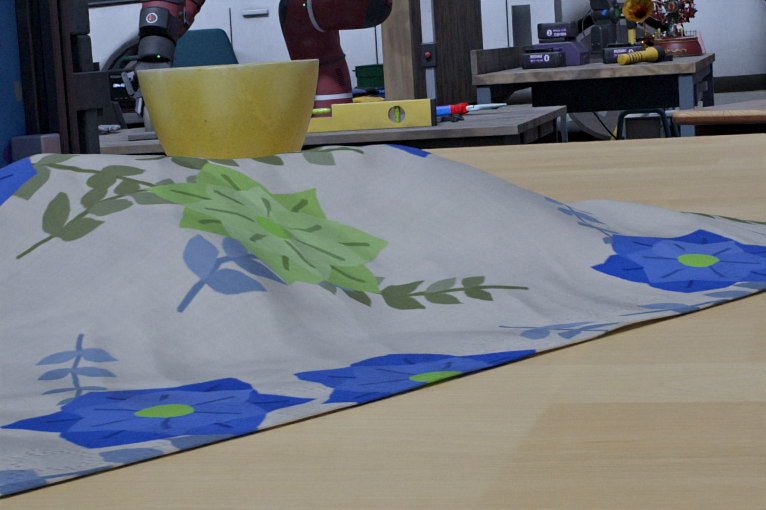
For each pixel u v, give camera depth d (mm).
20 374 417
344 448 333
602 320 450
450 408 363
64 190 501
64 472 323
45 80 1295
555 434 333
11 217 504
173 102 927
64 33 1307
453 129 3196
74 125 1319
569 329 444
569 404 360
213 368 420
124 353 428
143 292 451
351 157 548
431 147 3235
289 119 938
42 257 479
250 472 318
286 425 357
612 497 286
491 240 517
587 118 10301
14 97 1289
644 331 441
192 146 934
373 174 548
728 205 735
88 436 353
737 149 1060
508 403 364
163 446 339
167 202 486
